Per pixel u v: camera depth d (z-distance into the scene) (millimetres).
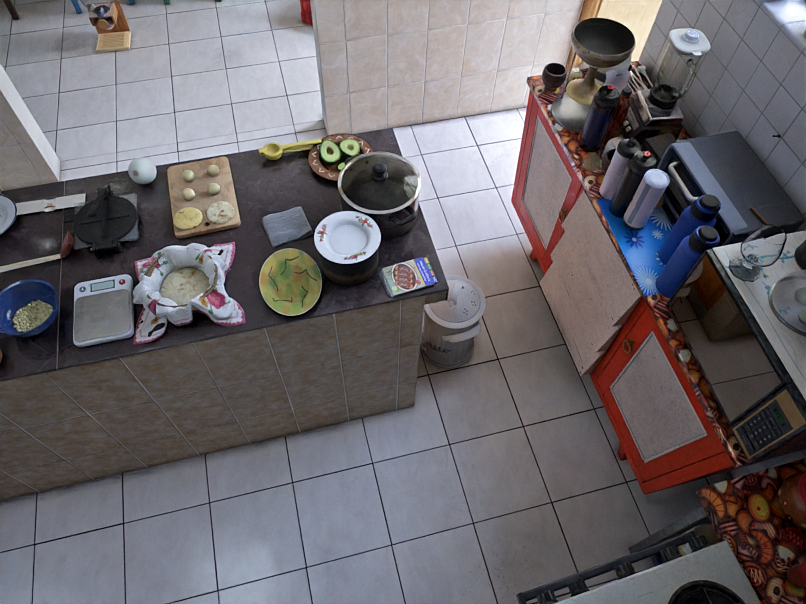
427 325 2454
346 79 3049
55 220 1906
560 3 2990
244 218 1931
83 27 3797
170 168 2010
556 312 2486
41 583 2143
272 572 2186
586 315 2231
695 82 2163
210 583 2160
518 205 2776
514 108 3503
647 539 2097
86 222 1856
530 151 2525
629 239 1955
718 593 1397
